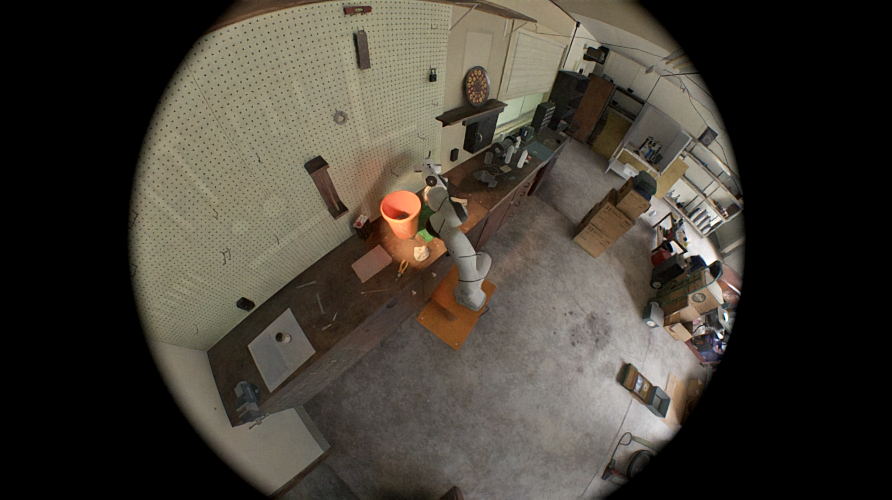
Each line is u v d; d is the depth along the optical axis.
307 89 0.596
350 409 1.395
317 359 0.920
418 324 1.911
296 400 1.151
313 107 0.666
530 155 2.146
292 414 1.132
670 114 2.569
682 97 2.122
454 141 1.621
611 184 3.541
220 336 0.849
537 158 2.124
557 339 1.829
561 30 1.459
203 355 0.740
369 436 1.270
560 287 2.178
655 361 1.537
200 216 0.517
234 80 0.374
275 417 0.948
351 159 0.996
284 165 0.729
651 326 1.766
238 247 0.741
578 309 2.016
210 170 0.476
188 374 0.543
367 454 1.167
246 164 0.588
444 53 0.905
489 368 1.684
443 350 1.777
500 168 1.936
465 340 1.838
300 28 0.411
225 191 0.568
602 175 3.698
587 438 1.186
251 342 0.900
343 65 0.627
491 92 1.497
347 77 0.678
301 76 0.543
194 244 0.549
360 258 1.299
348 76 0.678
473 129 1.556
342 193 1.098
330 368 1.244
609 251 2.510
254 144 0.570
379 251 1.328
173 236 0.439
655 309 1.778
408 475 1.082
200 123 0.362
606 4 0.651
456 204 0.871
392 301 1.211
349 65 0.644
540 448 1.201
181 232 0.466
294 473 0.651
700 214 2.810
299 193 0.877
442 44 0.850
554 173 3.492
